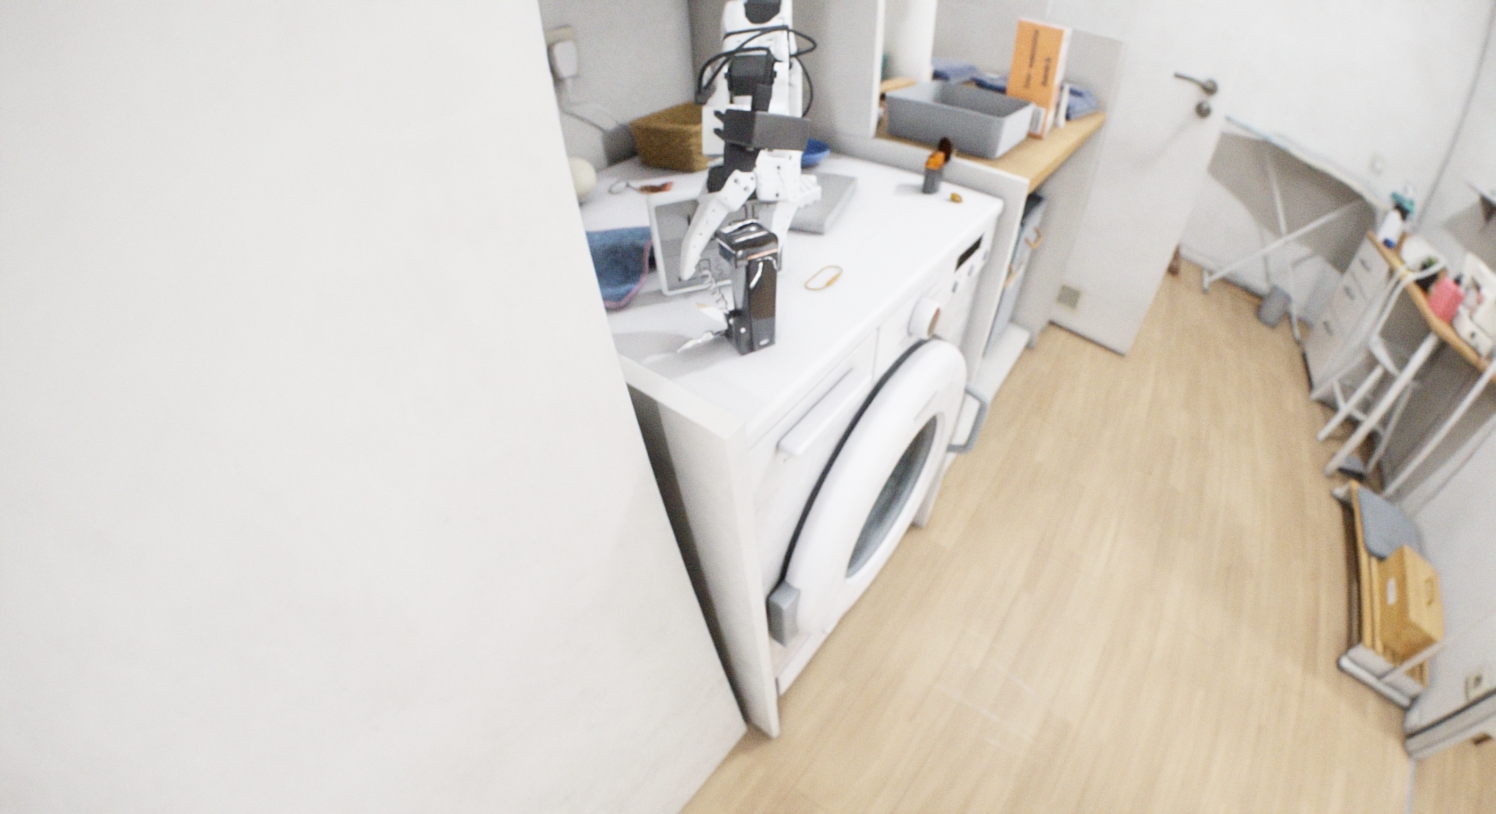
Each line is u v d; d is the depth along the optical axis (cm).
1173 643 107.4
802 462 52.1
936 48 128.0
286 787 16.0
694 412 31.1
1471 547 76.6
